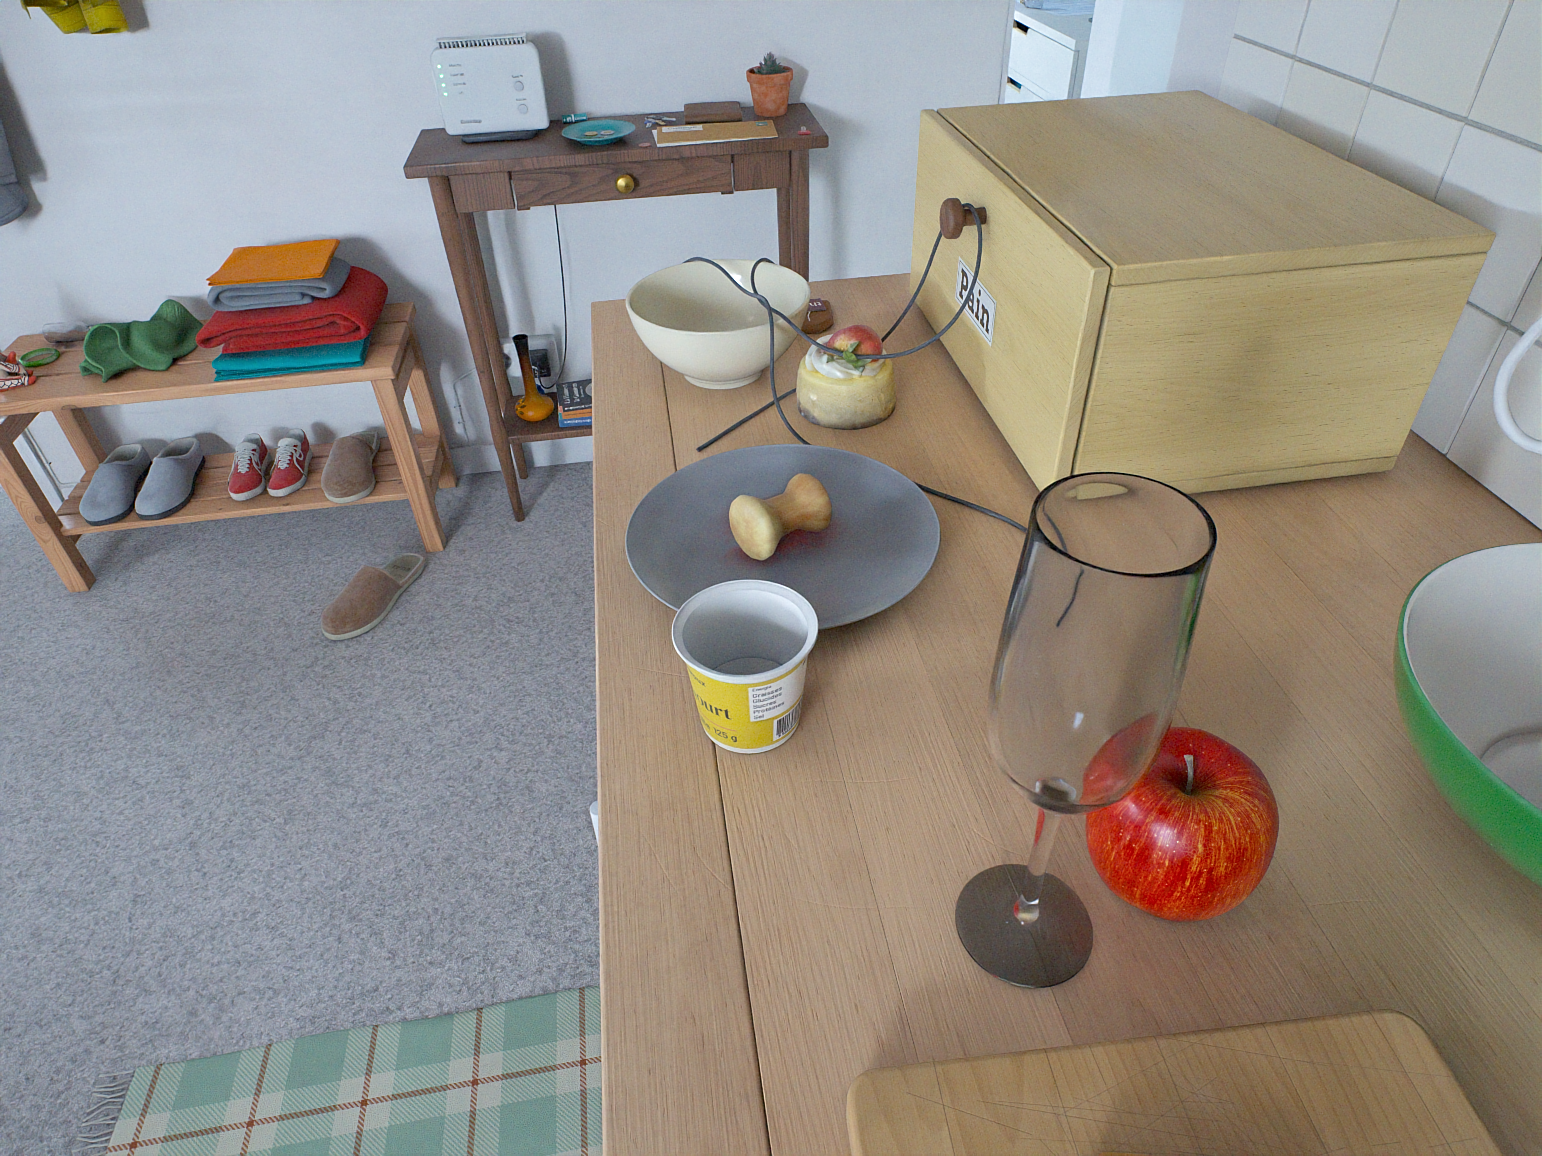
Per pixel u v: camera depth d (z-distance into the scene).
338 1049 1.281
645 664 0.550
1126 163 0.687
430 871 1.497
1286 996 0.390
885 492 0.653
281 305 1.811
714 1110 0.363
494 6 1.789
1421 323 0.598
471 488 2.326
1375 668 0.531
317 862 1.516
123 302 2.015
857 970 0.404
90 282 1.981
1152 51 2.464
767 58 1.832
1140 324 0.568
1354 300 0.580
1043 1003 0.391
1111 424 0.610
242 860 1.522
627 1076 0.373
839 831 0.458
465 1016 1.311
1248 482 0.658
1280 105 0.819
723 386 0.797
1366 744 0.490
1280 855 0.441
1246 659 0.539
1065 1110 0.343
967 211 0.692
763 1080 0.371
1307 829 0.452
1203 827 0.378
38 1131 1.218
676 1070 0.375
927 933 0.416
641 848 0.454
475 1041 1.284
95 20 1.651
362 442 2.095
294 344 1.831
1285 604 0.574
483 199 1.768
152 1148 1.193
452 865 1.504
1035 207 0.622
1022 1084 0.350
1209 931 0.413
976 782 0.478
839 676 0.538
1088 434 0.612
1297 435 0.639
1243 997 0.391
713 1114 0.362
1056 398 0.610
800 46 1.909
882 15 1.897
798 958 0.409
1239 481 0.656
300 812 1.592
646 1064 0.377
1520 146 0.602
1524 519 0.631
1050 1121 0.340
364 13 1.766
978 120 0.785
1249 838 0.378
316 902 1.460
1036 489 0.674
